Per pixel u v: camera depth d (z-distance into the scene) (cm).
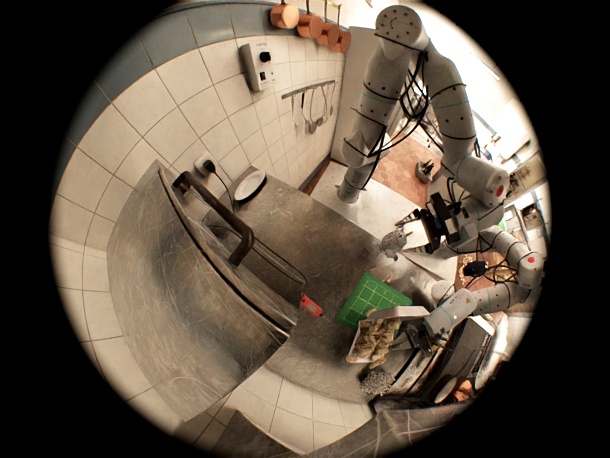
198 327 8.3
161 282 9.9
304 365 30.3
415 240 61.4
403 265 41.9
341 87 81.2
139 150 16.6
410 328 23.9
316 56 39.0
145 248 11.7
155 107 13.6
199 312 9.0
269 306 9.7
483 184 9.1
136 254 11.4
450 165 18.7
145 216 14.0
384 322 28.6
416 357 25.8
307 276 43.7
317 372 28.6
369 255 44.9
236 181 61.2
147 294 9.1
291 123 70.5
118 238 12.9
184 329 8.0
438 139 227.8
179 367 5.5
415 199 150.4
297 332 36.2
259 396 15.7
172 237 12.1
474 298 12.6
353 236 48.0
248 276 13.0
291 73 40.9
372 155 33.1
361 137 31.5
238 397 12.5
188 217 13.6
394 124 82.1
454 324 14.1
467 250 35.4
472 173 11.8
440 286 27.6
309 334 35.7
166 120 19.2
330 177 79.8
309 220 51.3
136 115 10.1
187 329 8.1
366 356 26.9
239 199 54.4
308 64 41.5
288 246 48.0
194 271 10.6
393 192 74.1
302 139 93.0
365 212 69.9
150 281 9.9
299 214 52.5
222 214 15.2
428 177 152.6
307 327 36.8
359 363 28.6
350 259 44.9
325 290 41.5
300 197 55.3
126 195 18.0
